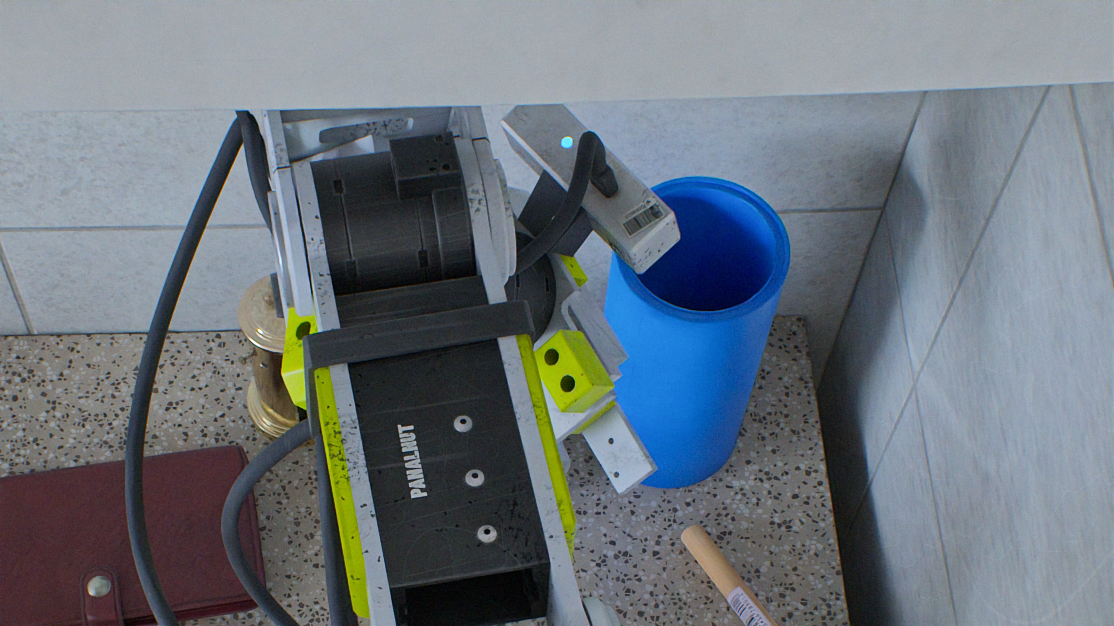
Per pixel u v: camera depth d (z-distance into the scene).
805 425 1.077
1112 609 0.710
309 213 0.614
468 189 0.619
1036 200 0.783
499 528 0.562
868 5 0.453
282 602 1.021
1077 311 0.738
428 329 0.596
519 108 0.792
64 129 0.938
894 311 1.009
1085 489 0.734
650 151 0.971
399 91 0.472
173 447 1.065
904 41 0.465
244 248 1.033
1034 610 0.797
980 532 0.868
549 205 0.785
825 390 1.179
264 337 0.983
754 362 0.964
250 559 1.008
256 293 0.994
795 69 0.472
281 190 0.624
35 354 1.093
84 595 0.993
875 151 0.981
